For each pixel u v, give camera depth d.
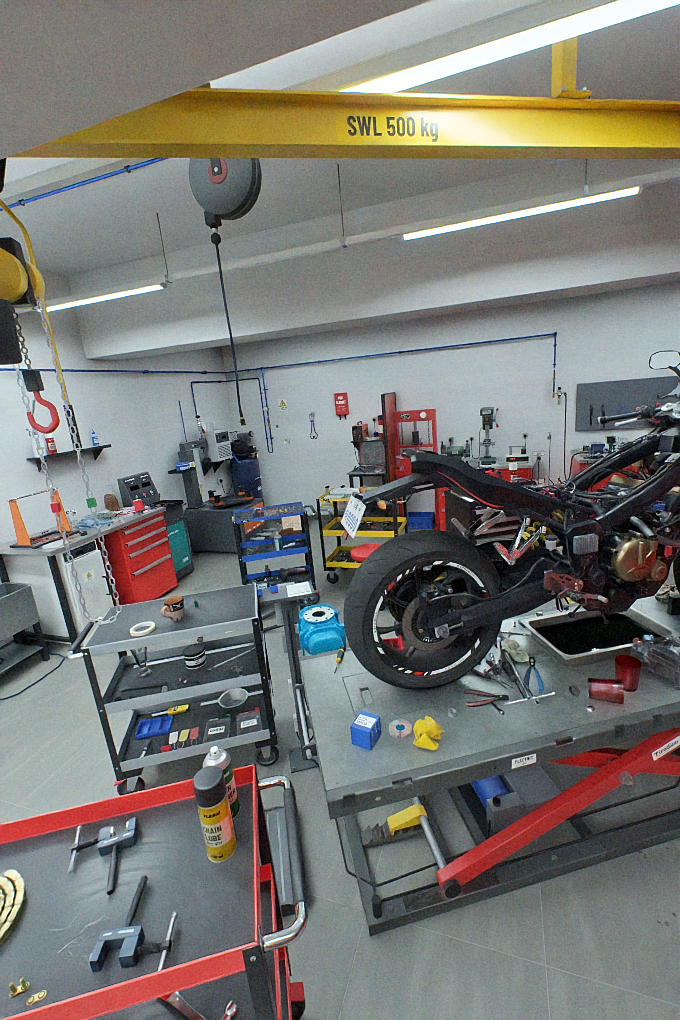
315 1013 1.383
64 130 0.865
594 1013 1.328
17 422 3.787
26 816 2.165
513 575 1.709
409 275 3.293
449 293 3.243
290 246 3.503
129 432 4.924
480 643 1.704
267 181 2.743
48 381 4.045
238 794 1.154
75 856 1.015
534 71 1.969
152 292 3.985
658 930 1.508
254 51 0.712
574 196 2.295
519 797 1.862
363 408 6.112
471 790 2.050
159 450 5.355
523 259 3.045
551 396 5.355
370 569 1.575
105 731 2.054
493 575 1.639
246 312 3.762
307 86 1.326
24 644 3.774
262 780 1.169
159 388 5.355
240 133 1.227
